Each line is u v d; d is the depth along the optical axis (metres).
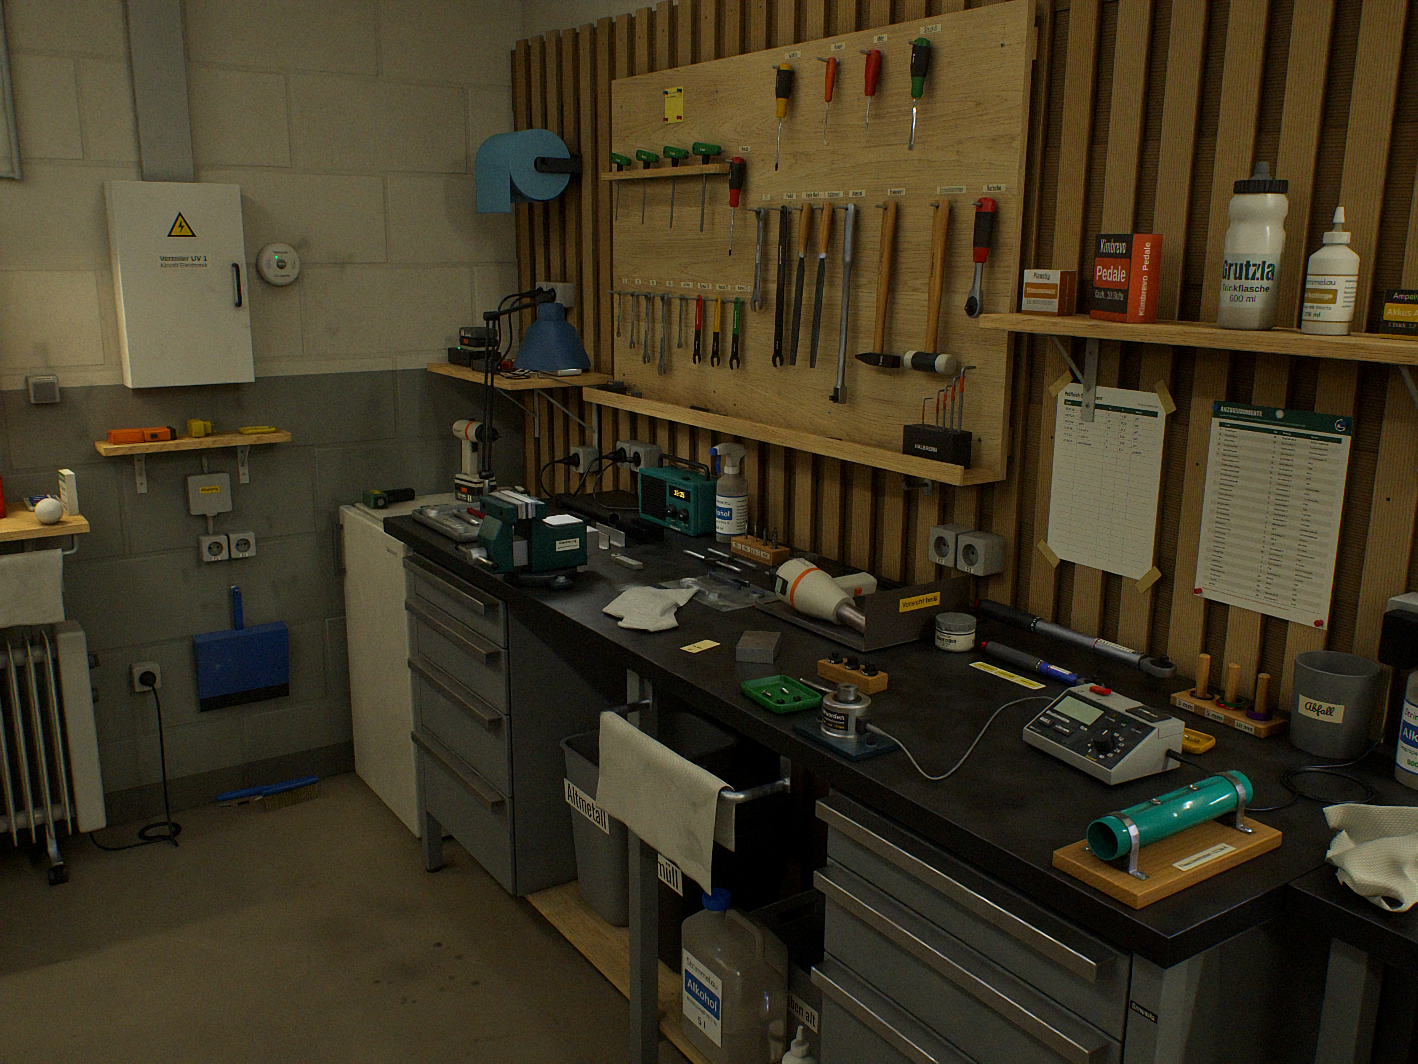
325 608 3.616
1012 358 2.112
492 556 2.358
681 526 2.833
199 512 3.324
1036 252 2.082
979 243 2.077
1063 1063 1.401
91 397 3.165
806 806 2.831
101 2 3.009
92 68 3.025
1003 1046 1.478
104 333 3.155
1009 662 1.968
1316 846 1.387
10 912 2.966
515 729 2.634
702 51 2.787
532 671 2.629
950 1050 1.554
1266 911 1.298
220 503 3.350
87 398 3.161
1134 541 1.976
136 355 3.094
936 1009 1.572
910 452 2.212
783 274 2.548
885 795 1.534
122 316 3.083
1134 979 1.301
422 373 3.641
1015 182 2.041
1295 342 1.546
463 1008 2.610
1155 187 1.885
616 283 3.154
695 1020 2.202
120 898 3.032
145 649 3.359
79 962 2.764
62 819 3.152
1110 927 1.261
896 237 2.289
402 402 3.624
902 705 1.798
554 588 2.369
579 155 3.302
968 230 2.139
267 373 3.396
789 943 2.418
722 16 2.735
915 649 2.045
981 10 2.056
